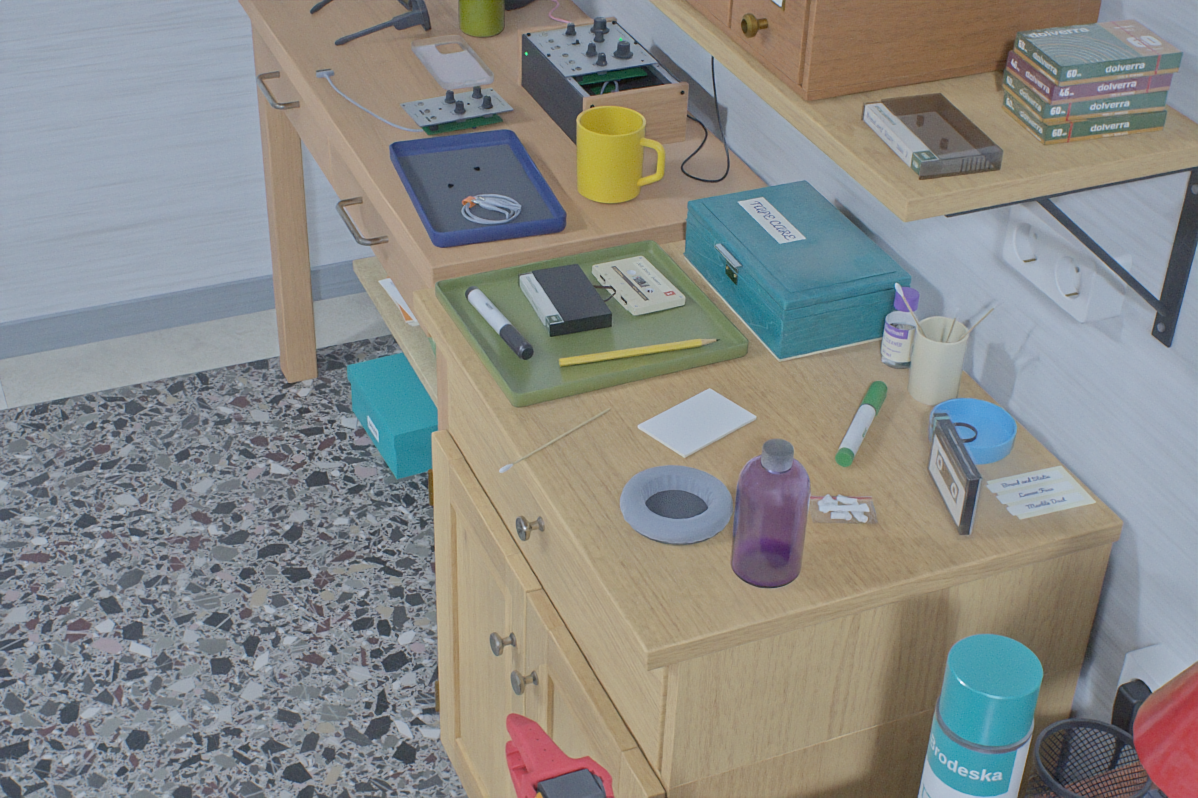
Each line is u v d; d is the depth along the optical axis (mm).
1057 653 1706
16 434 2949
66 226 3056
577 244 2028
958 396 1783
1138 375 1585
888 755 1686
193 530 2754
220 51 2996
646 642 1467
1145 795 1302
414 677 2498
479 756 2162
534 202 2088
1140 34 1418
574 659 1721
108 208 3069
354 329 3248
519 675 1815
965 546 1585
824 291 1802
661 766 1591
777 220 1920
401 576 2678
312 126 2471
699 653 1485
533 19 2558
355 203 2284
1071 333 1665
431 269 1968
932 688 1656
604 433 1712
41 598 2613
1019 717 1153
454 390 1963
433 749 2384
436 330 1864
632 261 1962
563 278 1912
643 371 1782
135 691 2459
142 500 2813
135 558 2694
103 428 2971
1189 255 1481
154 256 3154
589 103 2156
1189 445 1539
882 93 1473
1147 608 1642
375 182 2127
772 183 2175
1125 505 1642
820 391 1783
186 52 2973
